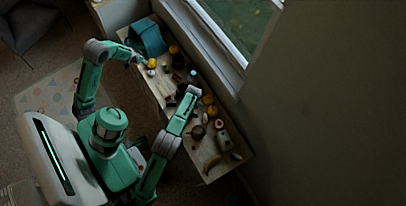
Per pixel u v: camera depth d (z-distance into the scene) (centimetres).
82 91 122.3
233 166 146.3
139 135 227.5
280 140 111.0
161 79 179.8
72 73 265.9
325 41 60.6
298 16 67.2
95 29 287.8
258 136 133.8
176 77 175.9
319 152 82.7
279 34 80.5
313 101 76.8
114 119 95.1
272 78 97.3
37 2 250.3
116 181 106.9
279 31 79.8
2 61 291.2
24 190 181.7
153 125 229.6
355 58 51.4
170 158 93.1
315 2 57.7
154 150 95.0
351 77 55.3
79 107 127.7
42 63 279.1
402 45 33.8
